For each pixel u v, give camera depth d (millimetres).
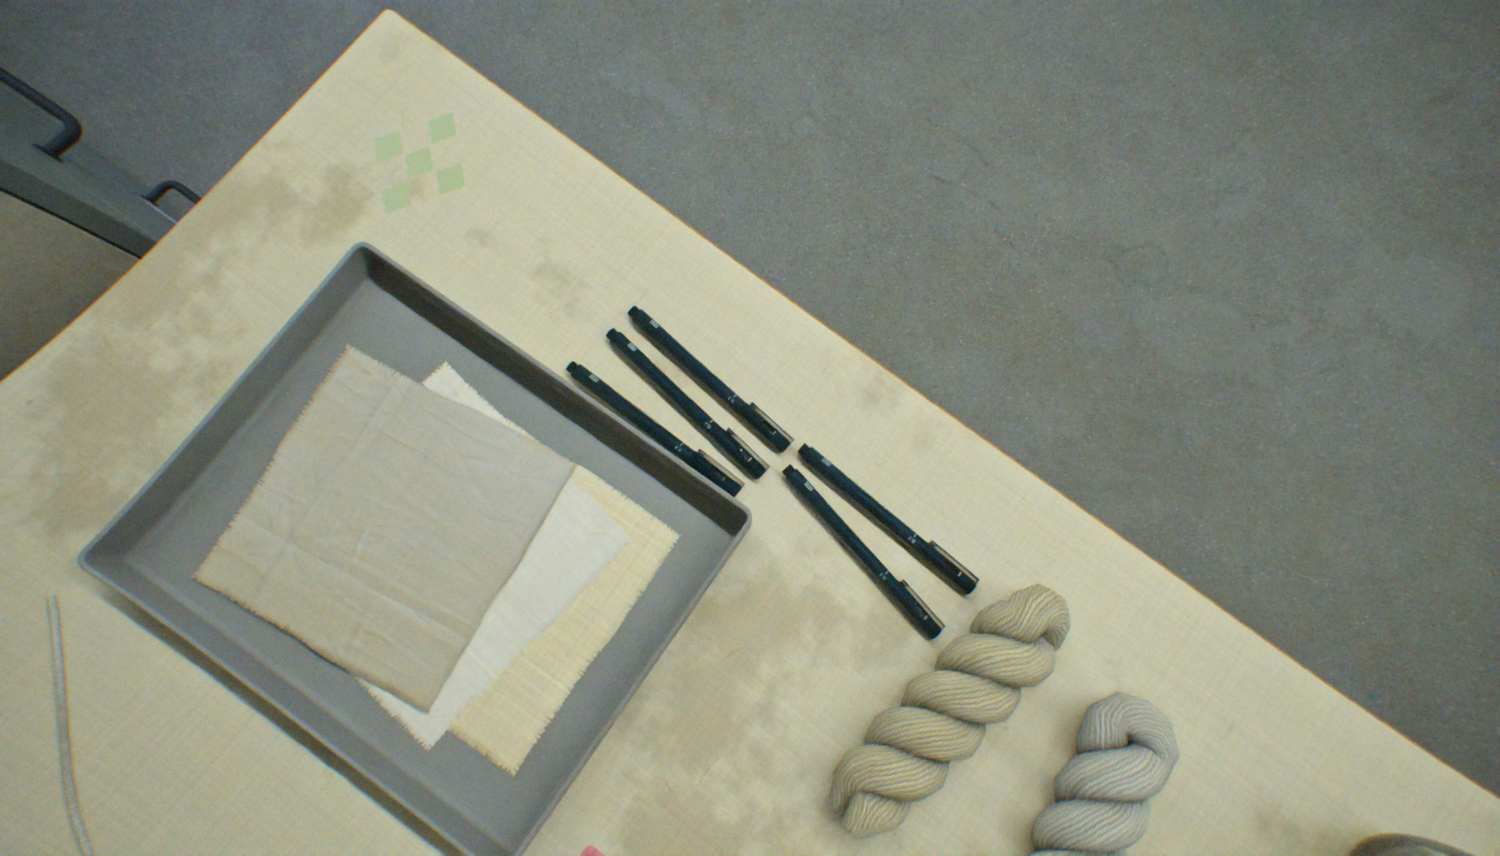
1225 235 1494
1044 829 475
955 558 531
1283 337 1460
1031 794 506
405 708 504
